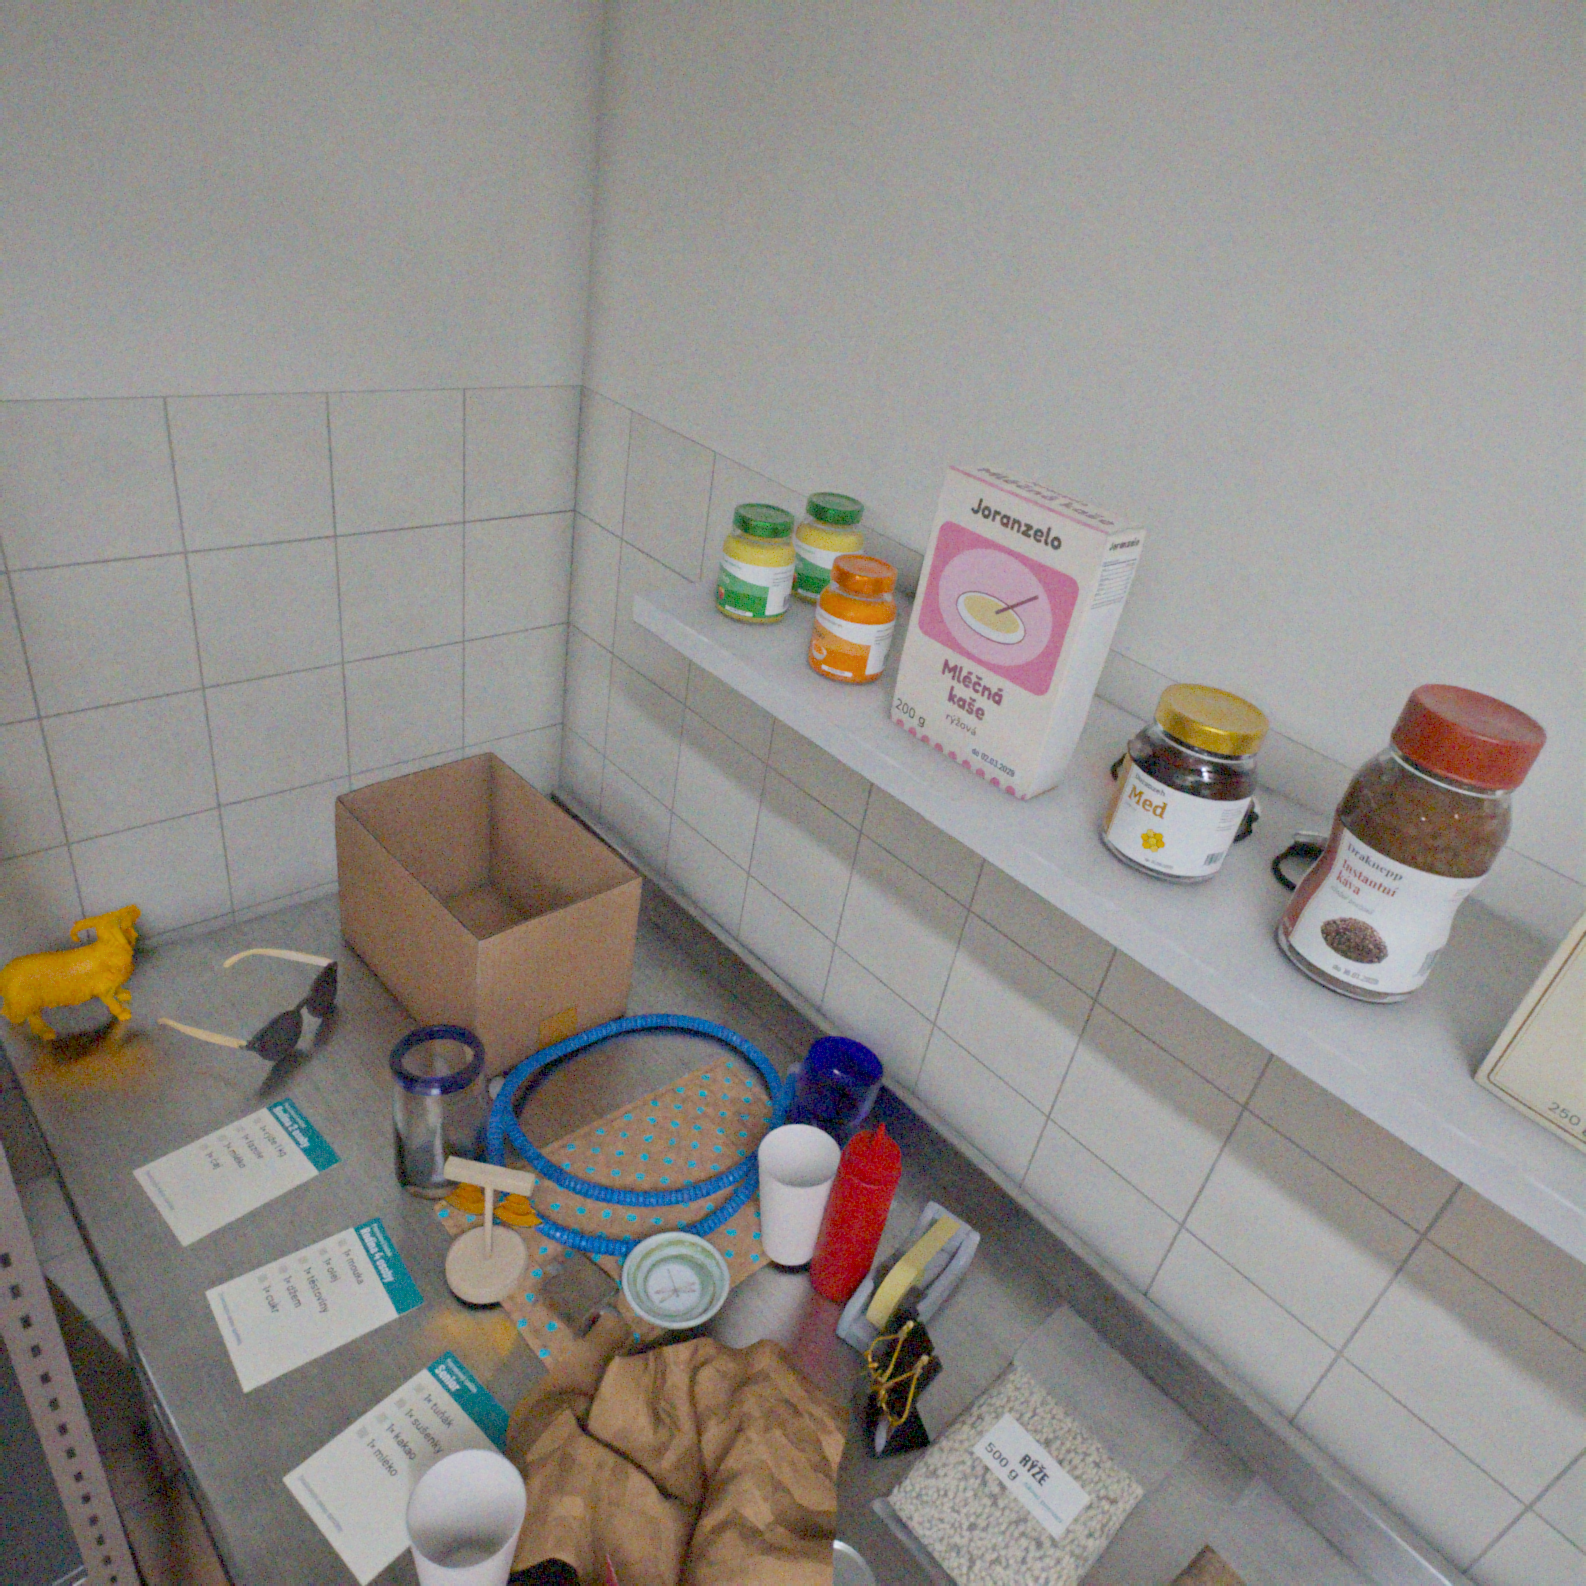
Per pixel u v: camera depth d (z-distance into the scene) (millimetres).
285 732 1291
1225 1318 995
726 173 1070
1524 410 658
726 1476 830
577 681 1510
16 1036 1156
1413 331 689
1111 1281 1051
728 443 1168
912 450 995
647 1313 992
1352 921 608
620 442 1301
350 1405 906
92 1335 1544
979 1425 927
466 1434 901
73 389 992
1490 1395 834
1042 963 1042
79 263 951
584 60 1146
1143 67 765
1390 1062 589
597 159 1200
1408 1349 873
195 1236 1004
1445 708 567
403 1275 1006
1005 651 728
